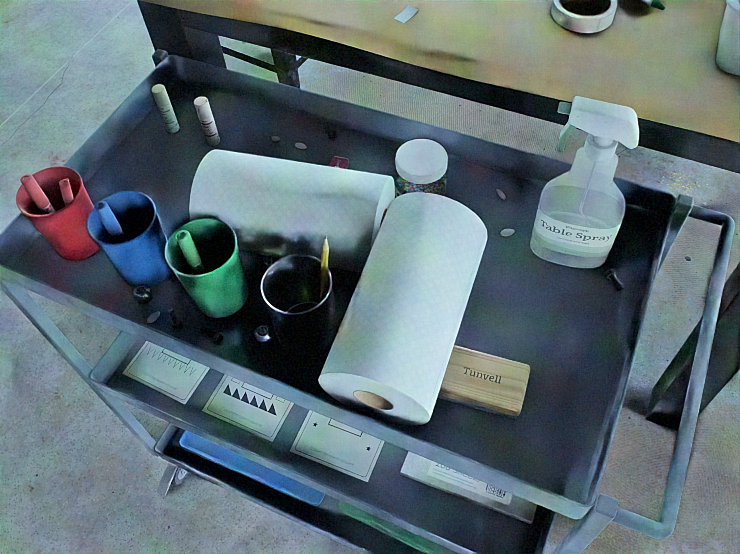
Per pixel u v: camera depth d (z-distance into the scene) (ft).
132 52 8.103
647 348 5.564
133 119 3.437
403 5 3.449
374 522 4.534
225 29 3.760
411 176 2.810
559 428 2.441
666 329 5.656
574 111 2.247
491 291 2.785
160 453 4.728
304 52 3.646
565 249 2.742
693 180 6.570
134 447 5.274
